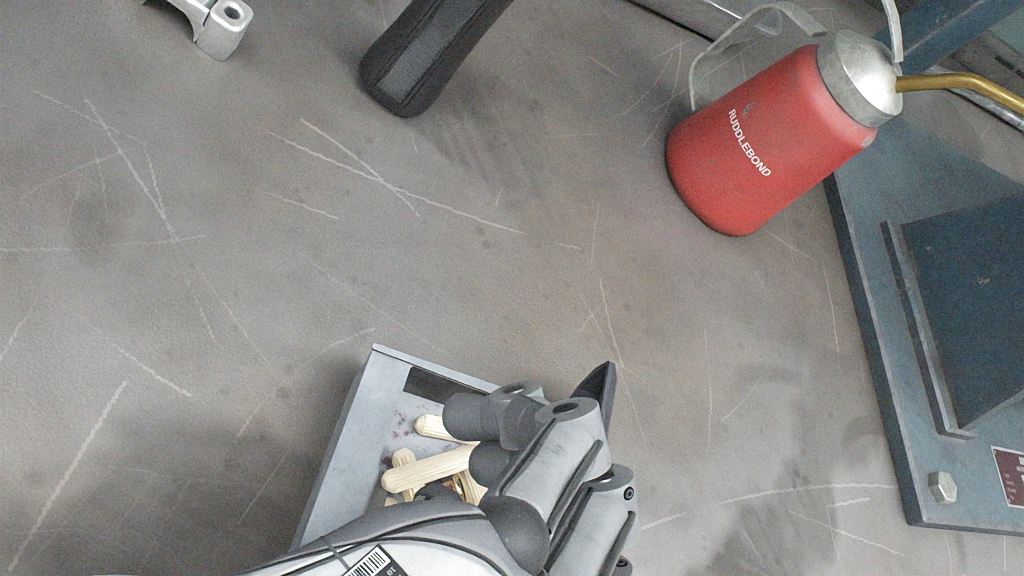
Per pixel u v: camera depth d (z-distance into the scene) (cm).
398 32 35.4
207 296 30.0
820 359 49.4
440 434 31.6
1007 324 50.1
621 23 52.3
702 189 47.0
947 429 50.7
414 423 32.0
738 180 45.7
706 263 47.0
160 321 28.6
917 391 51.8
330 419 30.7
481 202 39.3
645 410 39.7
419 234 36.5
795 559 41.3
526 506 16.9
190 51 33.8
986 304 51.5
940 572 47.6
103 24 32.0
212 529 26.8
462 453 29.6
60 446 25.3
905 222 60.3
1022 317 49.4
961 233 53.9
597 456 21.0
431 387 31.9
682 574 36.9
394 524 15.6
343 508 26.7
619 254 43.2
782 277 50.7
